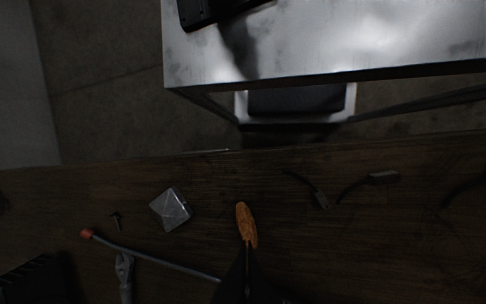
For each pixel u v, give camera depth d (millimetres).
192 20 241
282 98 803
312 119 864
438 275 168
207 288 257
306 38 209
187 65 262
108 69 1418
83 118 1581
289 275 215
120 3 1303
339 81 239
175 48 265
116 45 1363
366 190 178
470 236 157
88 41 1448
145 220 278
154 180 263
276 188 206
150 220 275
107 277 327
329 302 203
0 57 1405
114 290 325
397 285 179
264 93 825
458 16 167
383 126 896
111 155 1529
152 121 1346
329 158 185
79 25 1457
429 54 177
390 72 205
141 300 305
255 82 244
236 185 222
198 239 251
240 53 236
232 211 228
